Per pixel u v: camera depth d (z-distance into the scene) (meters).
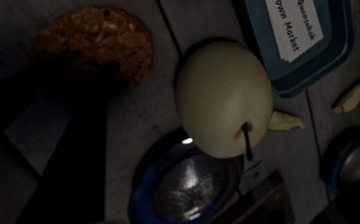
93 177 0.051
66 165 0.051
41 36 0.112
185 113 0.112
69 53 0.118
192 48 0.169
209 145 0.104
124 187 0.165
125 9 0.142
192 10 0.164
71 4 0.129
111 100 0.149
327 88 0.258
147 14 0.149
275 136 0.232
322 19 0.227
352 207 0.537
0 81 0.066
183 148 0.156
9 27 0.118
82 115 0.068
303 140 0.256
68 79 0.118
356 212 0.525
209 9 0.170
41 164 0.137
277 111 0.214
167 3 0.154
